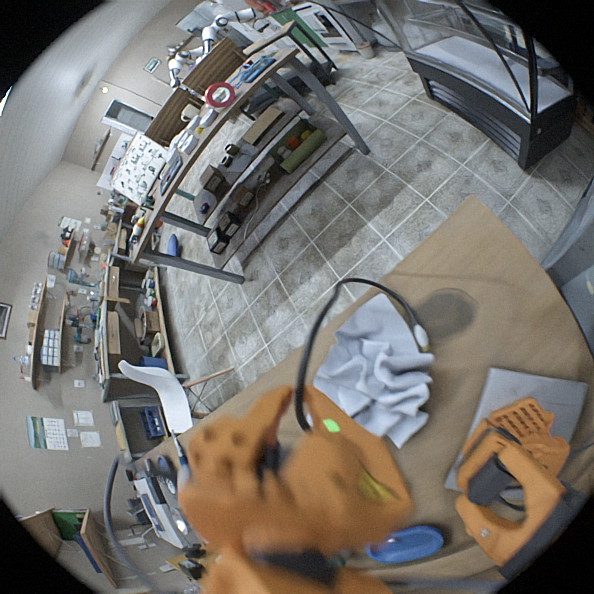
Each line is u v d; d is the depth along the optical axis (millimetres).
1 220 1013
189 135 937
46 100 725
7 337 1011
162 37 1903
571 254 130
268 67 681
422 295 270
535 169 639
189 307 2300
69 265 2154
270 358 1535
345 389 309
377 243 1210
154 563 407
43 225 1944
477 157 871
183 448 556
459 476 116
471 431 189
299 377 130
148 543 664
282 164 1298
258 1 1186
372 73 1356
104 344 1580
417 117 1105
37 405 1033
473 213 235
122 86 2419
